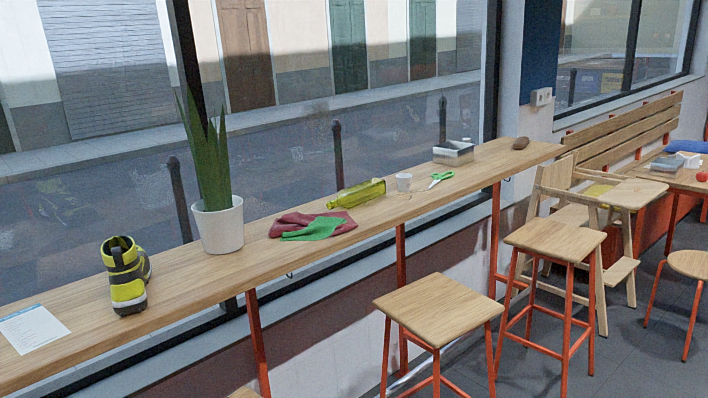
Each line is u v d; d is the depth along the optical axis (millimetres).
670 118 4224
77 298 1231
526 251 2051
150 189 5877
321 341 2026
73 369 2588
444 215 2630
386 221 1590
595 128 3238
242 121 9216
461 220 2614
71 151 7619
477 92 11644
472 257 2670
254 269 1323
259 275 1297
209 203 1385
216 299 1225
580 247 1956
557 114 3233
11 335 1091
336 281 2076
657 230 3405
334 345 2084
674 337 2548
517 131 2692
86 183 6280
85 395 1503
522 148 2294
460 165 2116
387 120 9049
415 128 8252
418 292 1707
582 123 3214
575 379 2302
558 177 2752
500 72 2672
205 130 1622
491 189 2889
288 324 1883
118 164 7115
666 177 2704
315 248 1425
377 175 5876
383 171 6017
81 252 4262
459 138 7400
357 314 2139
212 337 1749
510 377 2340
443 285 1741
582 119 3191
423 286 1743
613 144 3504
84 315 1154
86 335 1075
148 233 4581
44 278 3837
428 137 7579
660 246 3509
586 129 3150
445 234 2459
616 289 3011
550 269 3290
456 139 7351
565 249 1947
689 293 2923
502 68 2656
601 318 2555
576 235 2061
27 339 1073
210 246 1411
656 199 3176
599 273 2496
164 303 1184
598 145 3332
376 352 2288
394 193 1835
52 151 7700
